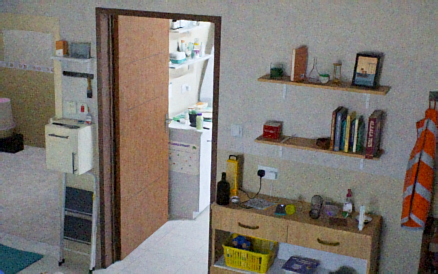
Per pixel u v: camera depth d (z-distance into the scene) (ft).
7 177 23.331
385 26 12.622
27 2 15.907
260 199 14.178
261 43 13.731
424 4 12.237
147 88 17.520
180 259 17.604
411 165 12.635
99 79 15.576
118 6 14.907
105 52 15.532
